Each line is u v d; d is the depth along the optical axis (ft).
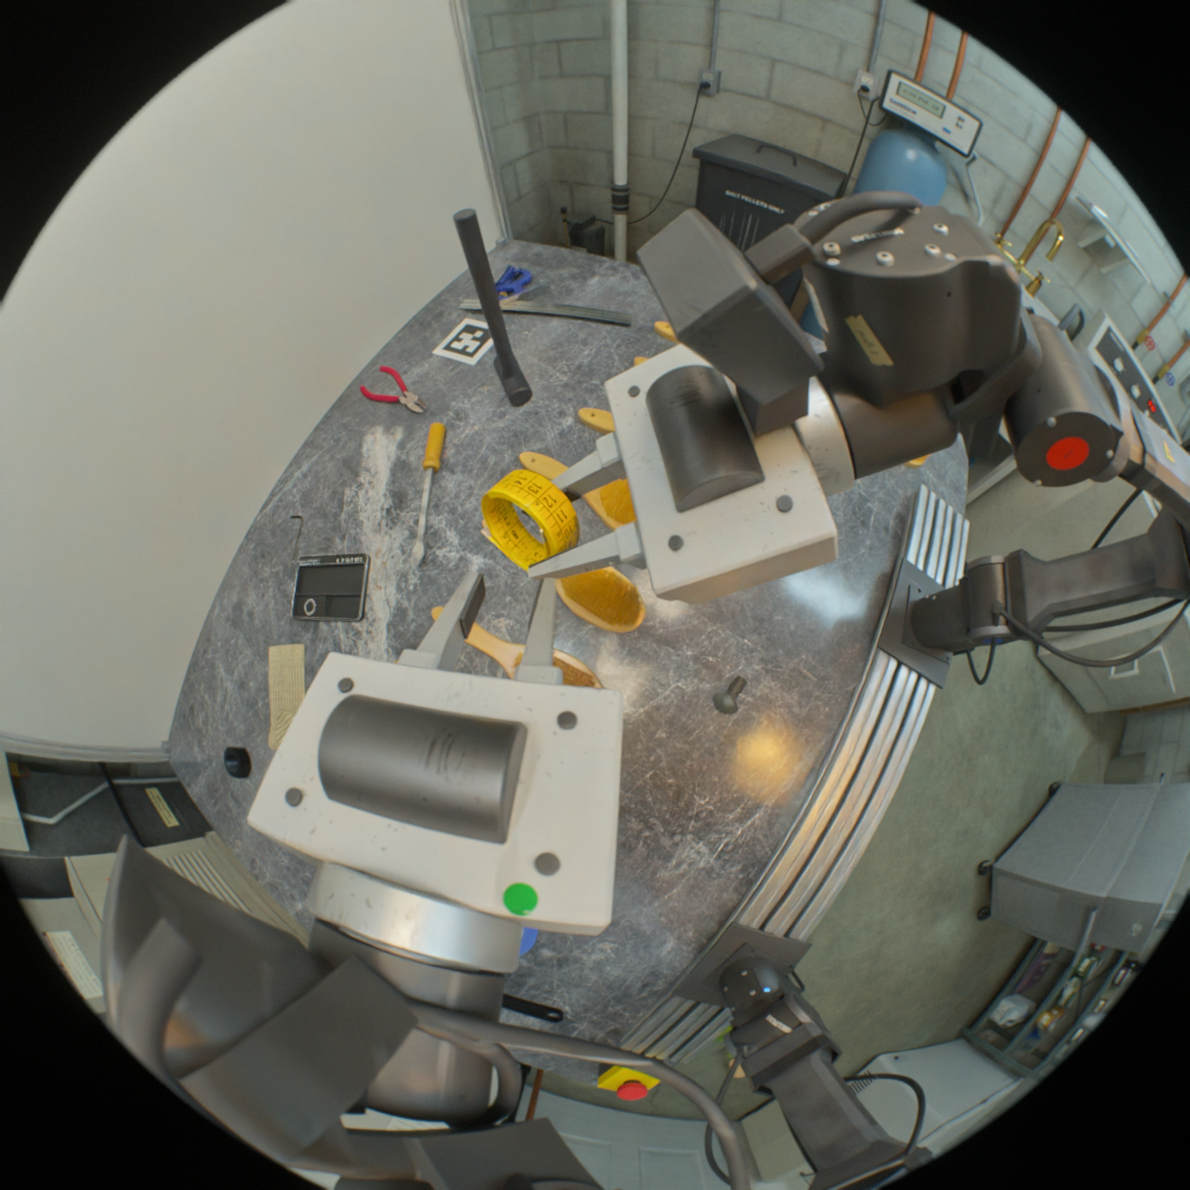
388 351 1.957
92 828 0.850
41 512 0.408
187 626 1.478
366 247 1.404
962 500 1.648
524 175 3.822
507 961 0.245
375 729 0.310
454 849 0.285
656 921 1.258
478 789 0.289
